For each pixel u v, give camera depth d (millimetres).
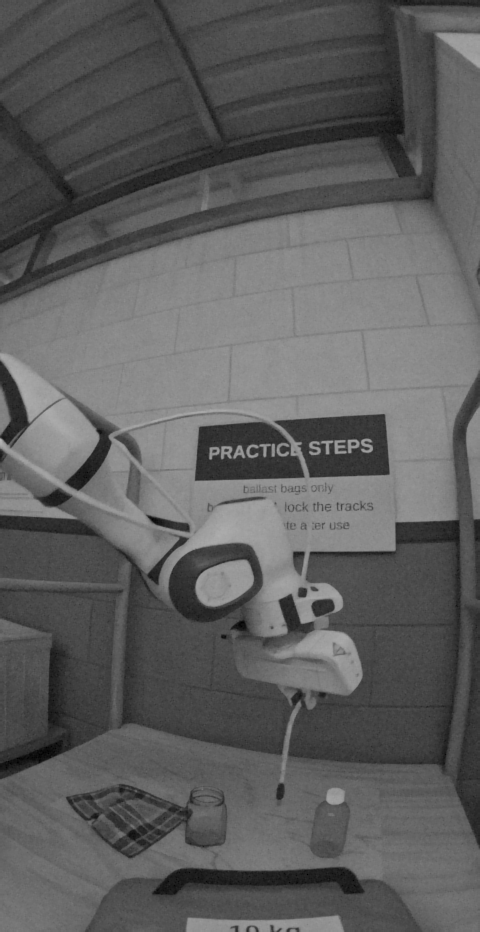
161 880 303
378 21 961
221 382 1278
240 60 1323
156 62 1322
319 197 1309
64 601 1268
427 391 1018
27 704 987
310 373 1170
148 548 515
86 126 1723
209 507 1149
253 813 592
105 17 1043
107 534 491
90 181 2118
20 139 1710
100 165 1996
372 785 671
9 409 333
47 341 1706
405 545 935
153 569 442
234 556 421
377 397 1071
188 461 1239
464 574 796
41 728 1014
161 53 1282
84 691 1144
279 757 861
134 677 1099
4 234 2535
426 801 563
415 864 374
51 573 1321
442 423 979
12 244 2313
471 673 721
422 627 859
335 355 1155
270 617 449
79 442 381
